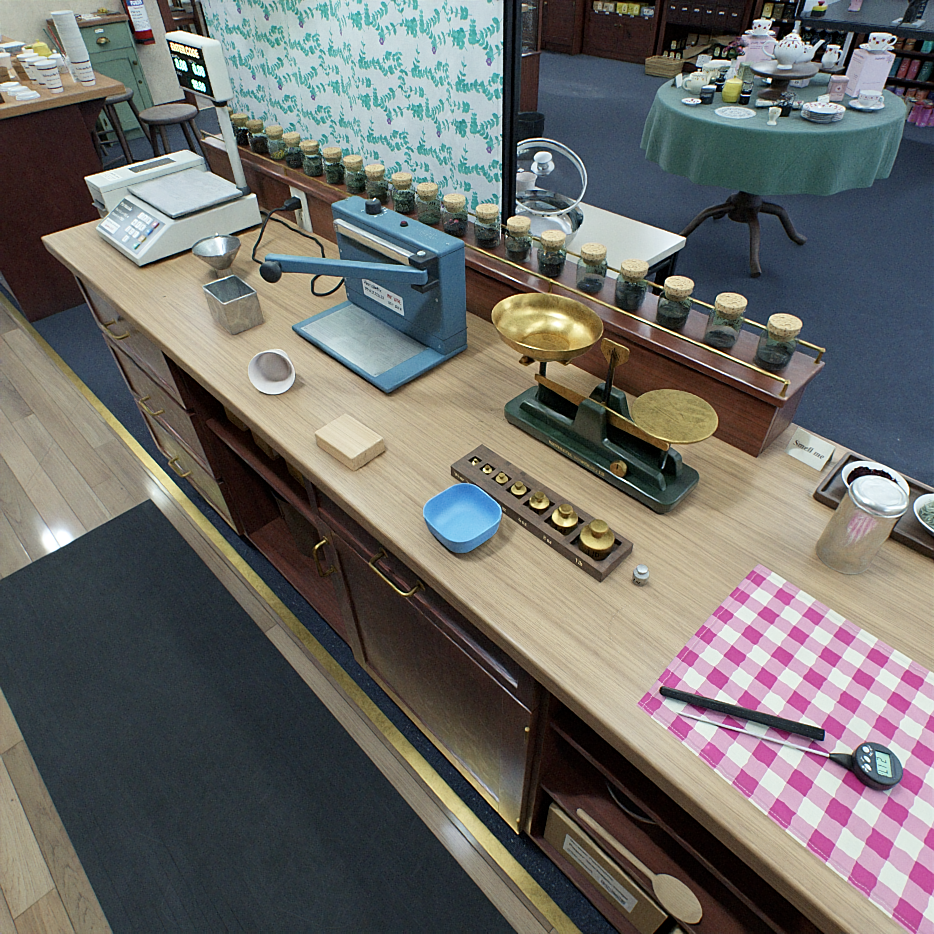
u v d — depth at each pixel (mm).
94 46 4807
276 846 1465
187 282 1530
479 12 1168
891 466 2303
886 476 944
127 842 1482
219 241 1531
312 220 1681
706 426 872
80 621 1919
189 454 1927
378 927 1348
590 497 984
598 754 957
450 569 892
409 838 1471
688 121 2890
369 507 982
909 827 642
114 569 2061
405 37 1336
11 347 3049
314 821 1501
